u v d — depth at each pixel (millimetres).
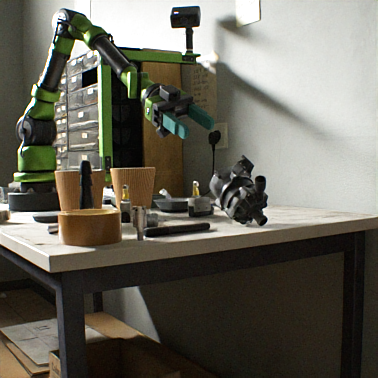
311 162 1352
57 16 1350
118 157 1957
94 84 1747
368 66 1178
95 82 1868
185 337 1924
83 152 2018
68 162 1990
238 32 1575
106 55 1264
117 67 1242
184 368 1732
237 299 1647
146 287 2164
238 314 1646
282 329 1474
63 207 1055
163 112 1107
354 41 1207
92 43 1289
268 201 1503
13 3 3524
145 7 2059
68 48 1378
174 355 1854
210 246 879
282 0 1404
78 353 804
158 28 1979
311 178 1355
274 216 1170
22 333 2022
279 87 1438
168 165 1844
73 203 1040
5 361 1787
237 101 1599
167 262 891
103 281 830
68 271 791
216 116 1692
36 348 1854
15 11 3536
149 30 2039
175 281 1964
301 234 989
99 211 897
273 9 1437
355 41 1205
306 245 1063
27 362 1738
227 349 1704
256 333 1573
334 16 1253
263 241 940
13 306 3185
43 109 1419
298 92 1377
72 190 1036
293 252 1045
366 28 1174
